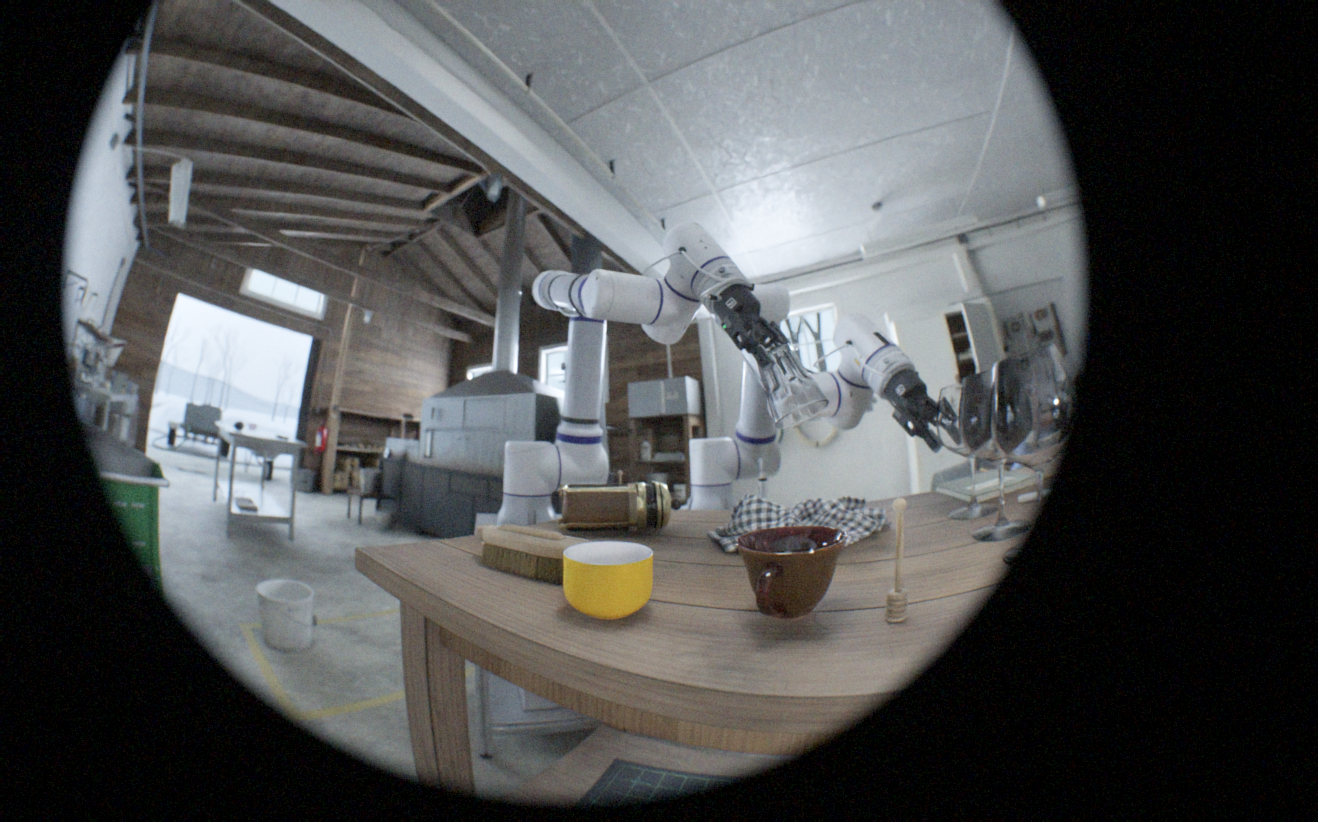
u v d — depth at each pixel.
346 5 1.211
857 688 0.120
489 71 1.900
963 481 0.486
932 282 3.213
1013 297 2.539
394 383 6.367
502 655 0.258
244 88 2.032
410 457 3.778
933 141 2.045
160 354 3.281
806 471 3.475
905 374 0.543
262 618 0.925
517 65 1.871
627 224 3.090
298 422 4.906
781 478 3.606
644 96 2.065
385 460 3.981
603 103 2.125
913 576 0.243
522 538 0.444
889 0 1.235
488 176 2.752
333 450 4.764
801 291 4.092
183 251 3.764
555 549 0.413
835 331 0.731
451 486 3.242
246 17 1.485
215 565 1.362
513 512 1.064
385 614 1.504
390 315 5.941
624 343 5.398
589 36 1.708
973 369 2.607
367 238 5.974
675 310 0.761
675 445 4.409
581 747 0.539
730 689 0.161
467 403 3.488
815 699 0.127
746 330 0.587
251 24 1.555
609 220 2.817
